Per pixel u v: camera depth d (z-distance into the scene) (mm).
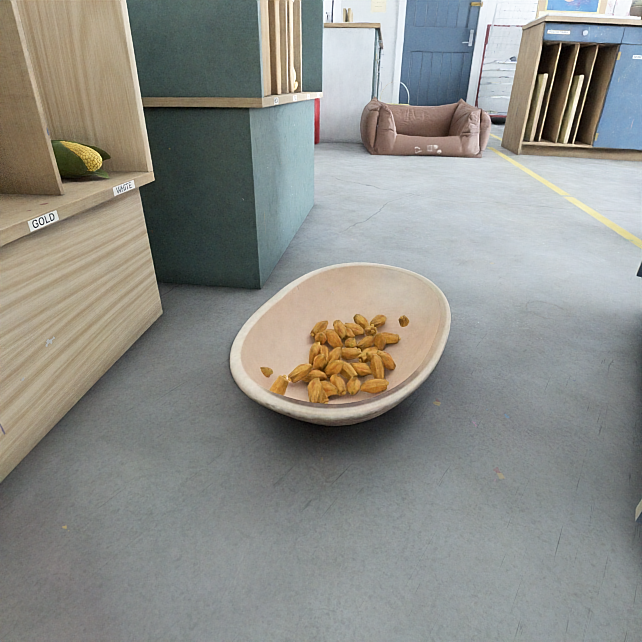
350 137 3577
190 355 776
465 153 2955
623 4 3018
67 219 604
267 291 1016
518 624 389
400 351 752
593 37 2716
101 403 656
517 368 753
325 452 577
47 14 647
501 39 5664
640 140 2973
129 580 421
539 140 3099
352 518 489
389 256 1232
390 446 588
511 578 427
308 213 1623
